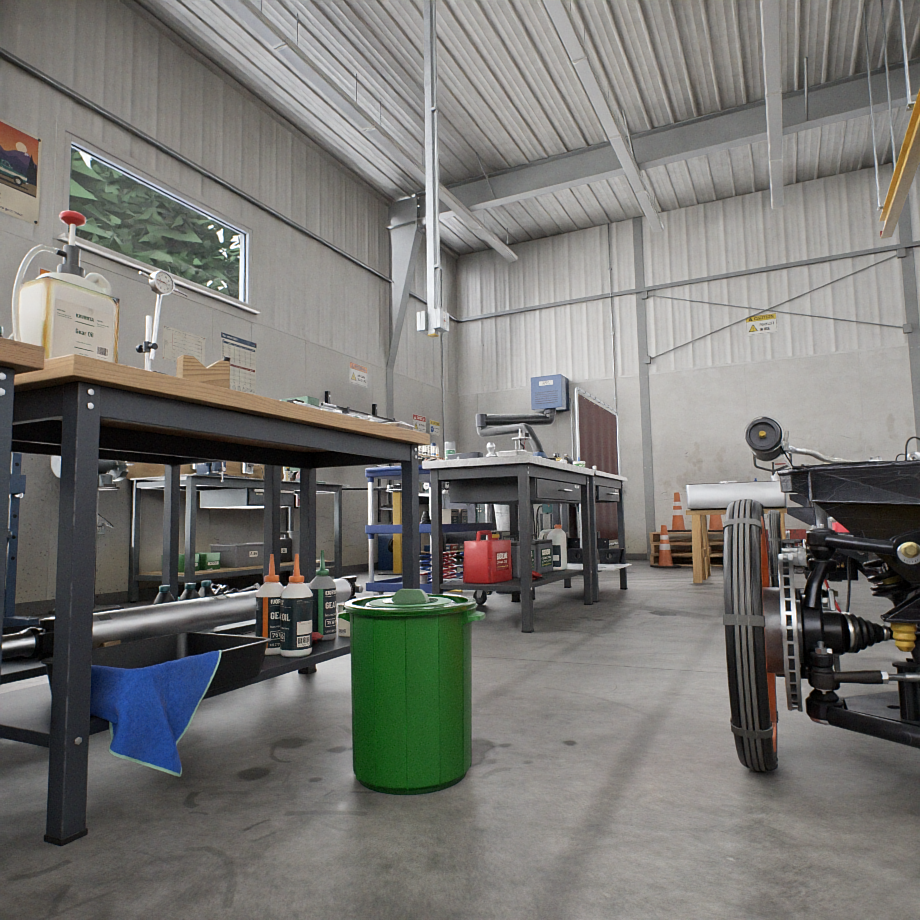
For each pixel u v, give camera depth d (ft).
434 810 4.094
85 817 3.860
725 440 27.163
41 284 4.432
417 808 4.127
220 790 4.468
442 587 11.231
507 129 22.775
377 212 26.967
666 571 21.992
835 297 25.809
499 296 32.195
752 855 3.482
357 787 4.473
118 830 3.908
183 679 4.454
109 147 16.108
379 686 4.390
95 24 16.008
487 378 32.144
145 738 4.175
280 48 16.712
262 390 20.395
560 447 30.243
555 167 24.545
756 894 3.123
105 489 14.589
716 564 24.022
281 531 20.790
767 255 26.996
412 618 4.387
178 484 9.138
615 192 27.311
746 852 3.514
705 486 18.237
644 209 25.770
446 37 18.405
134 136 16.807
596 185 26.708
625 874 3.318
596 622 11.414
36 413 4.162
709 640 9.559
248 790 4.459
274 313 21.074
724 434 27.197
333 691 7.048
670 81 20.435
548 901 3.096
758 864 3.391
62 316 4.476
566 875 3.319
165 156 17.636
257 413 5.265
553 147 23.928
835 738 5.278
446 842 3.683
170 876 3.383
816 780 4.450
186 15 17.449
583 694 6.738
